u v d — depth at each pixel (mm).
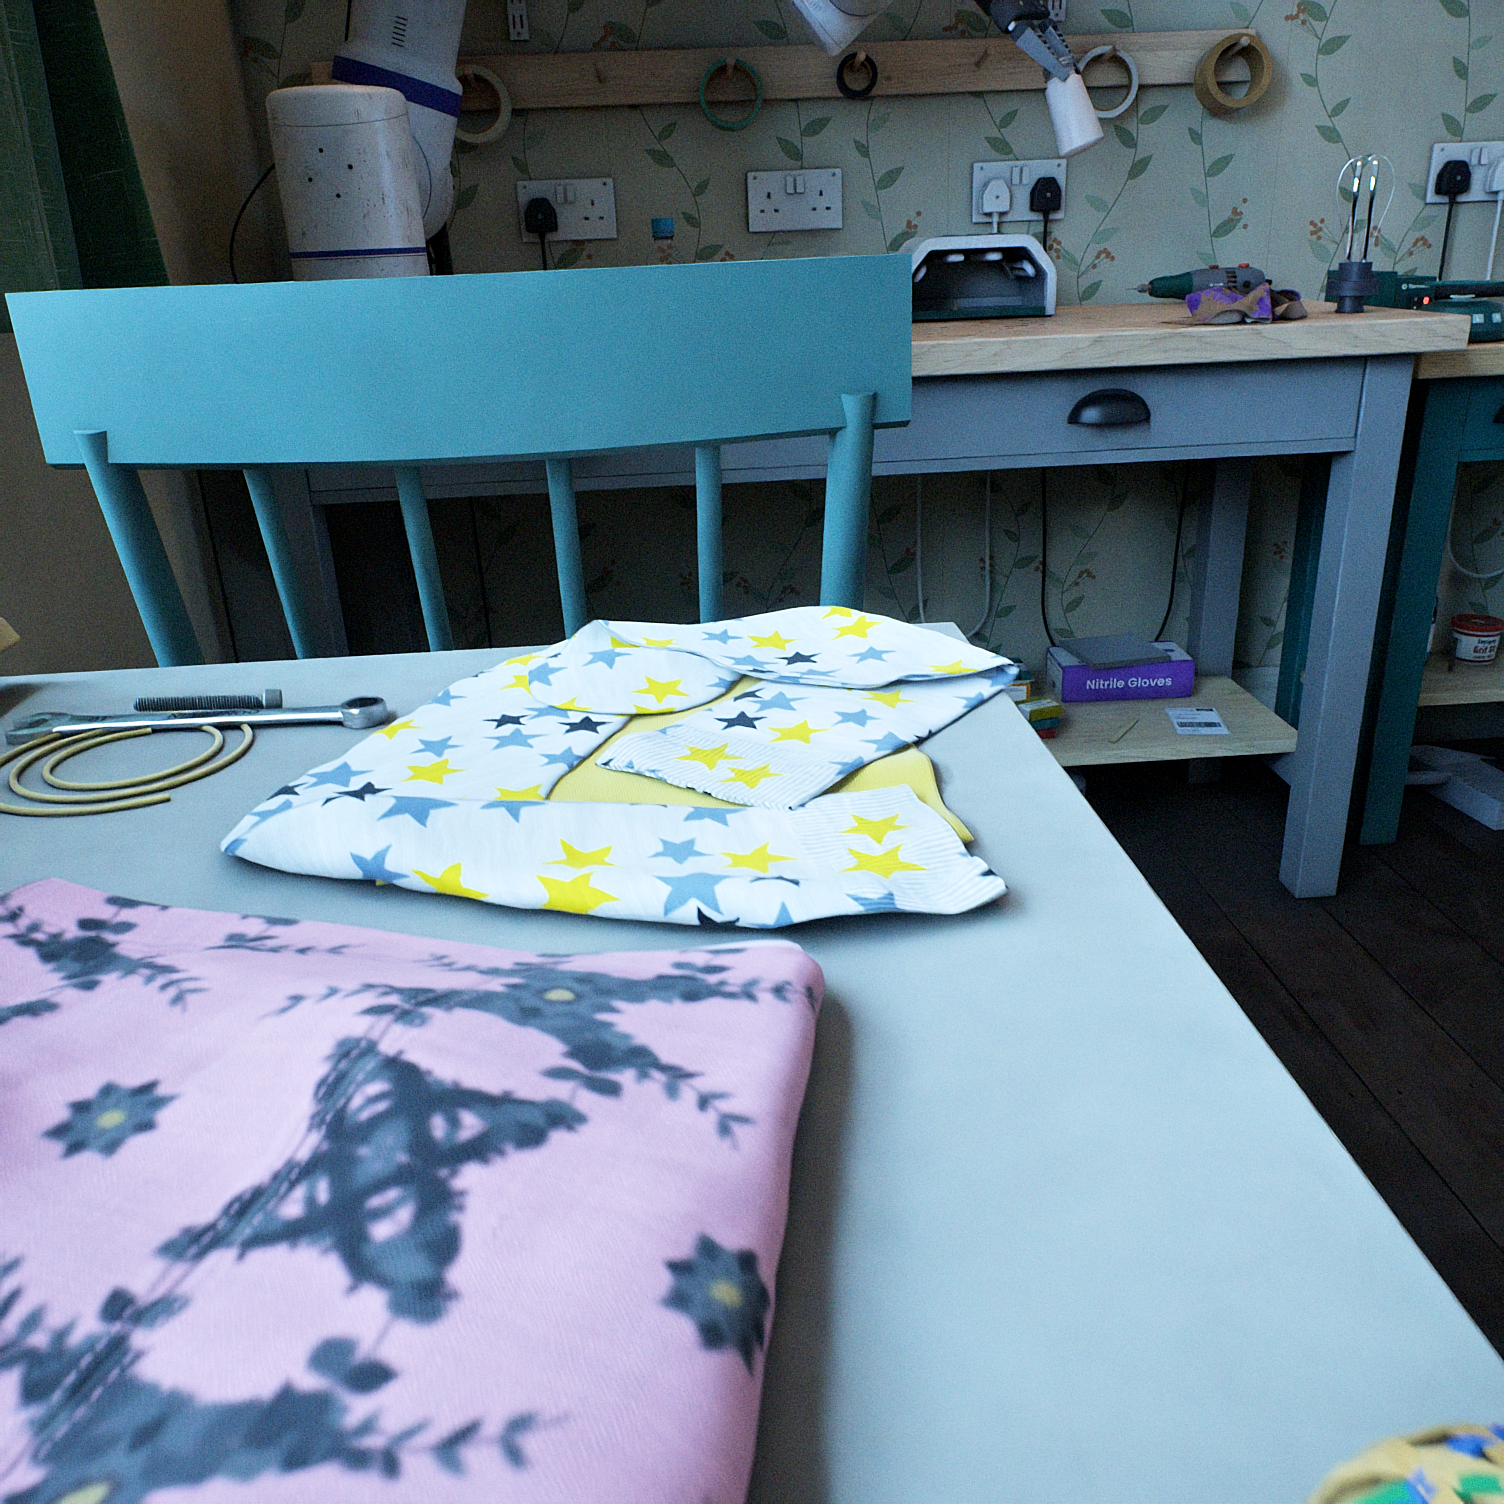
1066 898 326
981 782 396
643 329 565
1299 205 2017
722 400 587
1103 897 326
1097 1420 184
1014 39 1541
